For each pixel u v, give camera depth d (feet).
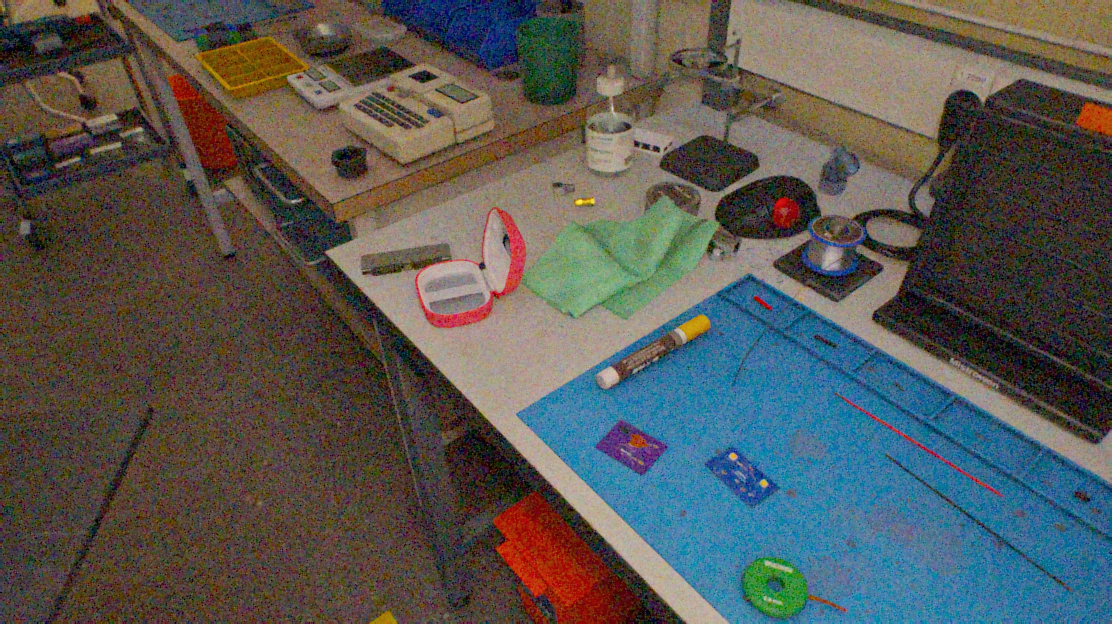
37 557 1.906
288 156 3.391
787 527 1.724
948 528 1.709
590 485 1.834
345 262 2.618
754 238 2.634
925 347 2.145
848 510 1.754
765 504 1.774
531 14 4.079
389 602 4.256
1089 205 1.730
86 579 4.430
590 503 1.804
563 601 3.360
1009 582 1.602
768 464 1.866
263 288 6.604
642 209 2.827
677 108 3.505
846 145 3.170
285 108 3.799
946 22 2.703
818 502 1.774
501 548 3.594
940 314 2.214
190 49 4.509
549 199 2.904
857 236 2.343
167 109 5.996
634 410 2.021
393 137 3.202
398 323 2.351
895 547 1.675
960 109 2.443
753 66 3.112
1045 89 1.874
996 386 2.014
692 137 3.271
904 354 2.171
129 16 5.040
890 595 1.587
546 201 2.893
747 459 1.873
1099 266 1.769
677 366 2.148
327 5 5.091
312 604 4.261
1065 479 1.803
